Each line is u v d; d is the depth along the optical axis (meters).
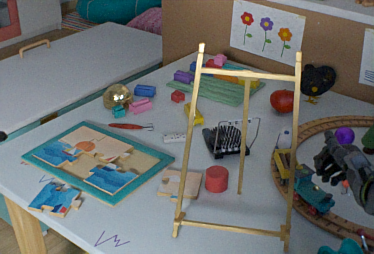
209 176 0.835
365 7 1.119
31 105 1.364
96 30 1.902
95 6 3.200
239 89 1.188
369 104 1.142
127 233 0.762
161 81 1.237
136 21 2.845
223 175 0.835
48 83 1.487
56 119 1.070
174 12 1.425
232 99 1.133
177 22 1.436
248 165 0.924
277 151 0.884
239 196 0.844
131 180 0.863
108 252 0.726
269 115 1.090
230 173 0.902
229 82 1.211
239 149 0.946
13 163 0.923
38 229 1.040
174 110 1.107
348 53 1.142
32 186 0.862
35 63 1.622
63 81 1.499
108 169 0.891
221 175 0.835
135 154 0.947
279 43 1.251
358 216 0.796
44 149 0.945
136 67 1.590
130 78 1.574
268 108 1.119
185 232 0.766
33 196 0.838
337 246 0.736
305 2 1.151
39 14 3.018
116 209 0.812
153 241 0.748
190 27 1.414
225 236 0.758
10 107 1.354
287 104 1.063
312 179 0.886
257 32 1.278
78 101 1.430
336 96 1.175
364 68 1.132
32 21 2.997
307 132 1.012
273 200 0.834
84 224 0.779
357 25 1.094
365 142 0.942
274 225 0.780
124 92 1.097
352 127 1.048
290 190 0.685
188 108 1.076
